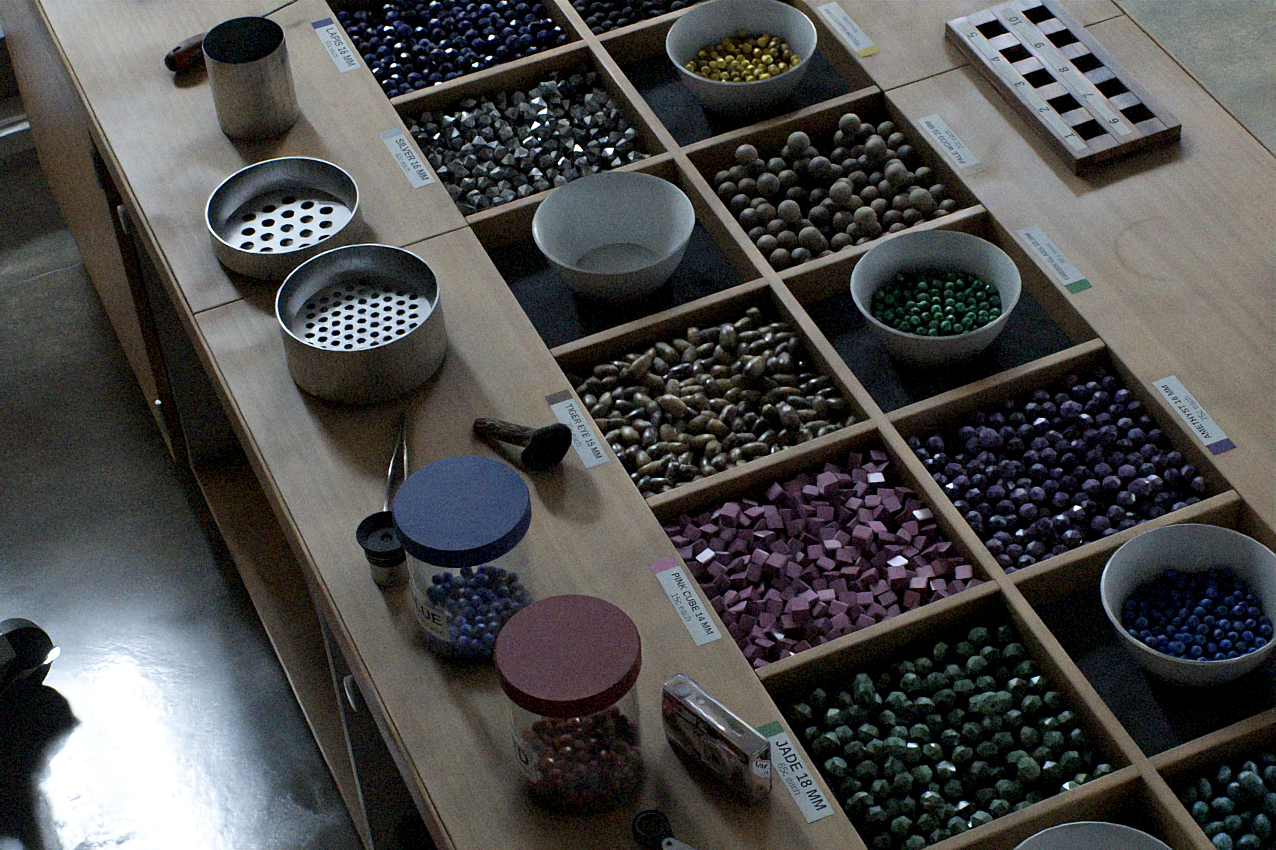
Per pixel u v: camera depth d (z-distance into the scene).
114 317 3.371
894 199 2.303
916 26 2.461
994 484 2.062
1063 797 1.801
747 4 2.472
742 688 1.890
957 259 2.210
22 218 3.814
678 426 2.112
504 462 2.076
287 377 2.166
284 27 2.531
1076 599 1.981
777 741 1.852
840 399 2.117
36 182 3.874
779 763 1.838
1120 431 2.076
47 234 3.783
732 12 2.475
